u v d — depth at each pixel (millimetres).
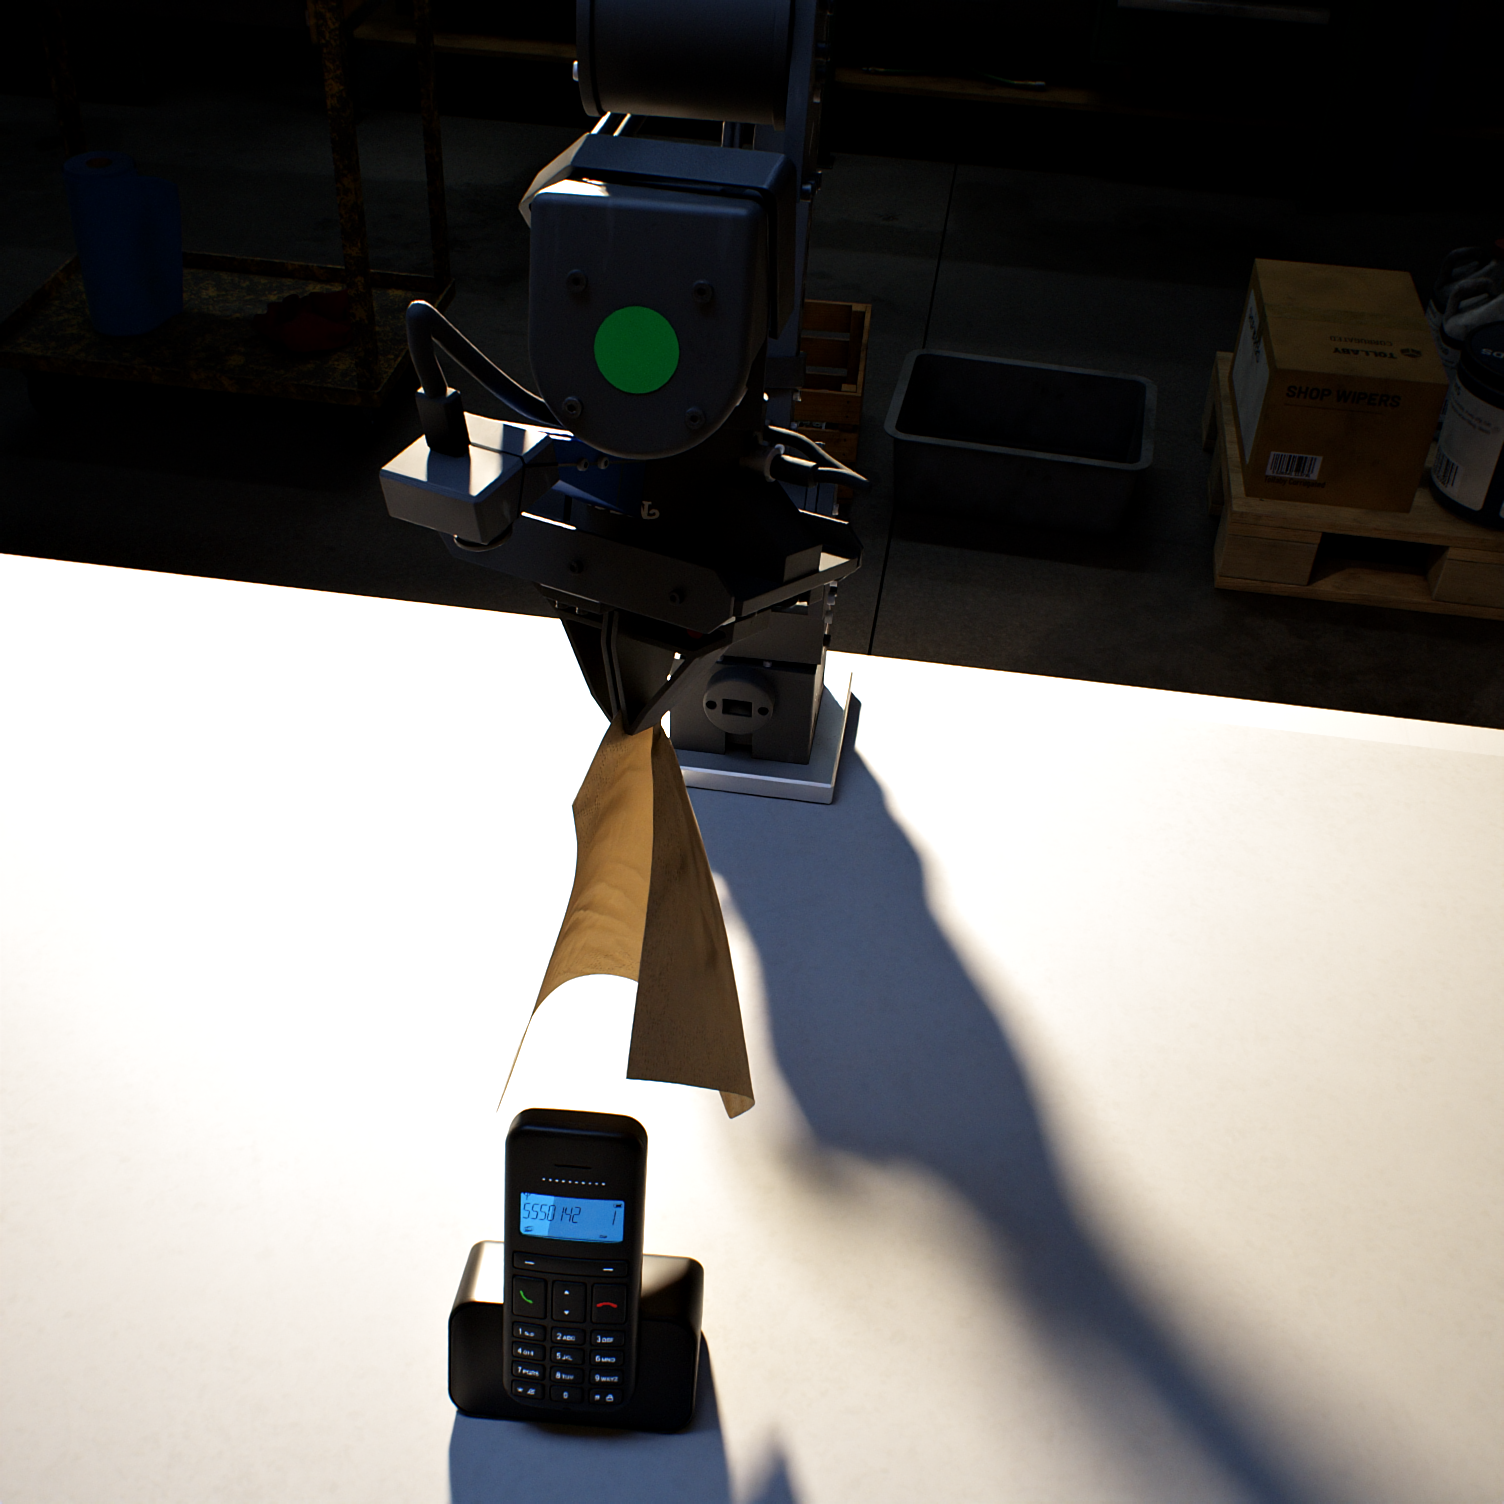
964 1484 727
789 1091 883
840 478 560
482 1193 829
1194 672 2665
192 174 3998
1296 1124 879
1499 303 2816
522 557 572
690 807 657
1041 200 4062
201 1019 906
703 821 1038
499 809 1039
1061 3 4513
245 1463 723
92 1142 844
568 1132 677
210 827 1018
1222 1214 836
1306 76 3901
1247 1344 782
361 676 1133
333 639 1163
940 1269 806
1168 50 3902
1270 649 2719
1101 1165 855
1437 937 985
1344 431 2693
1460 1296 805
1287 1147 868
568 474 520
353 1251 802
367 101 4394
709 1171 844
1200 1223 831
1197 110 4041
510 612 2720
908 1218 827
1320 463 2731
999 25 4572
